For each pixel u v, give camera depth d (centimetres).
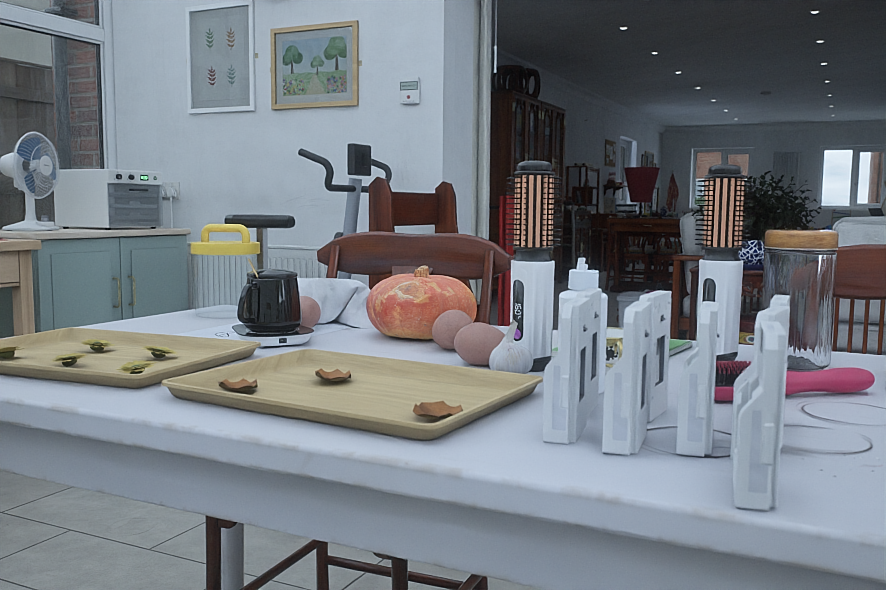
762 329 61.8
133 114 419.6
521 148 903.4
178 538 233.4
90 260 338.8
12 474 286.7
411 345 129.8
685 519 60.8
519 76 896.1
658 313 84.4
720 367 94.2
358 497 78.7
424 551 76.1
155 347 116.1
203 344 122.5
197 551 224.8
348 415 79.4
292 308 127.5
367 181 364.0
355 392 96.2
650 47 863.6
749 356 123.2
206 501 87.1
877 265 144.4
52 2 422.7
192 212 408.8
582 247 1102.6
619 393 72.4
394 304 129.9
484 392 96.9
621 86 1143.5
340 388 98.2
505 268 172.9
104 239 345.2
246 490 84.6
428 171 350.7
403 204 314.9
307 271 370.7
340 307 150.2
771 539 58.3
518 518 71.6
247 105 387.7
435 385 100.4
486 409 85.3
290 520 82.5
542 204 107.3
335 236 324.3
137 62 415.3
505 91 849.3
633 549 67.4
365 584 206.2
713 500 62.2
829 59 922.2
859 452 74.5
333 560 191.0
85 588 202.6
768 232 112.4
